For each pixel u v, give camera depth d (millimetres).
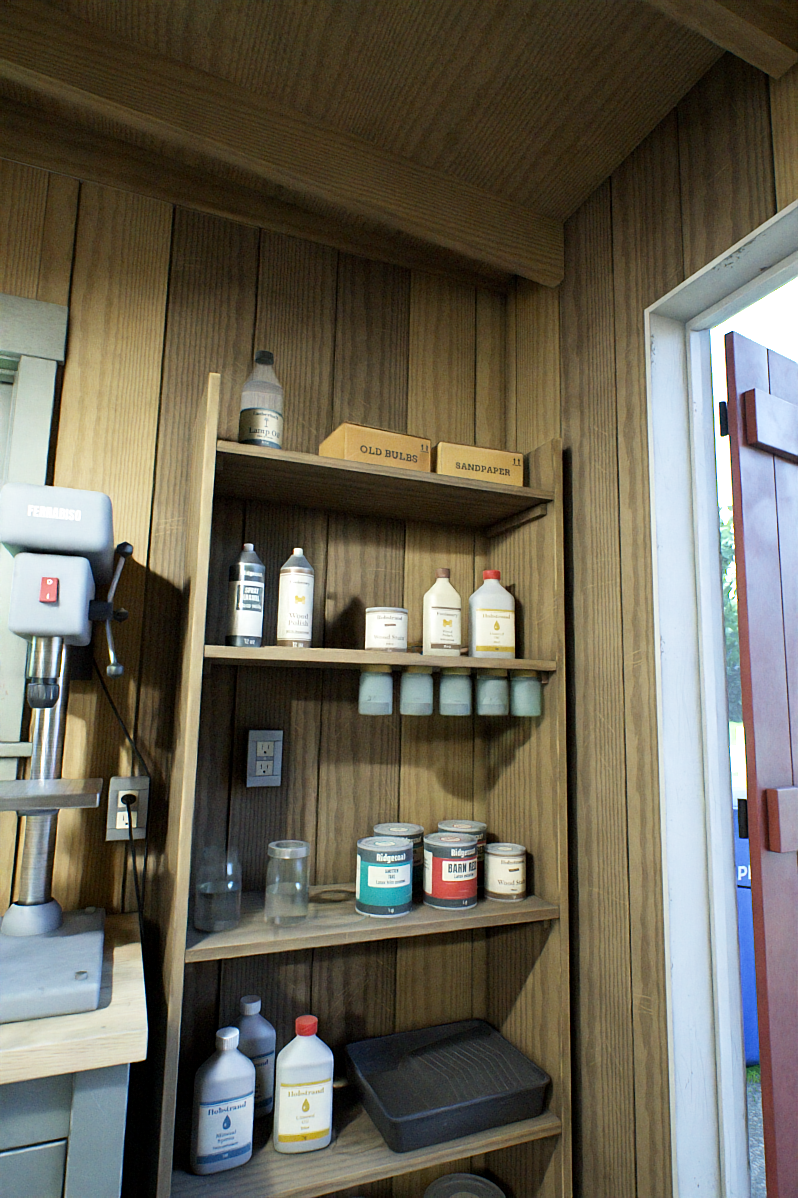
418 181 1475
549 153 1425
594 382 1459
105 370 1433
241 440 1350
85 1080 852
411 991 1516
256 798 1441
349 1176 1130
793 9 1042
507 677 1552
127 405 1441
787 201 1043
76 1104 845
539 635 1474
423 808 1580
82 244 1447
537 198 1548
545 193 1531
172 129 1292
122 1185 1233
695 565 1279
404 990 1510
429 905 1326
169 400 1476
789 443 1380
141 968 1055
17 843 1279
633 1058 1217
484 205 1534
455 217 1500
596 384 1452
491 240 1530
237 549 1491
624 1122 1220
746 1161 1155
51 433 1380
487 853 1400
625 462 1348
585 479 1464
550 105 1316
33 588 992
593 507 1431
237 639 1238
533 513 1501
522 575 1556
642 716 1253
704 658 1244
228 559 1481
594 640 1396
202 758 1410
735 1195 1124
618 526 1355
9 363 1383
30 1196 826
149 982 1323
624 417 1360
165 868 1309
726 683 1282
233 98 1336
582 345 1509
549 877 1378
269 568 1513
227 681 1448
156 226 1512
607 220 1458
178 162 1550
